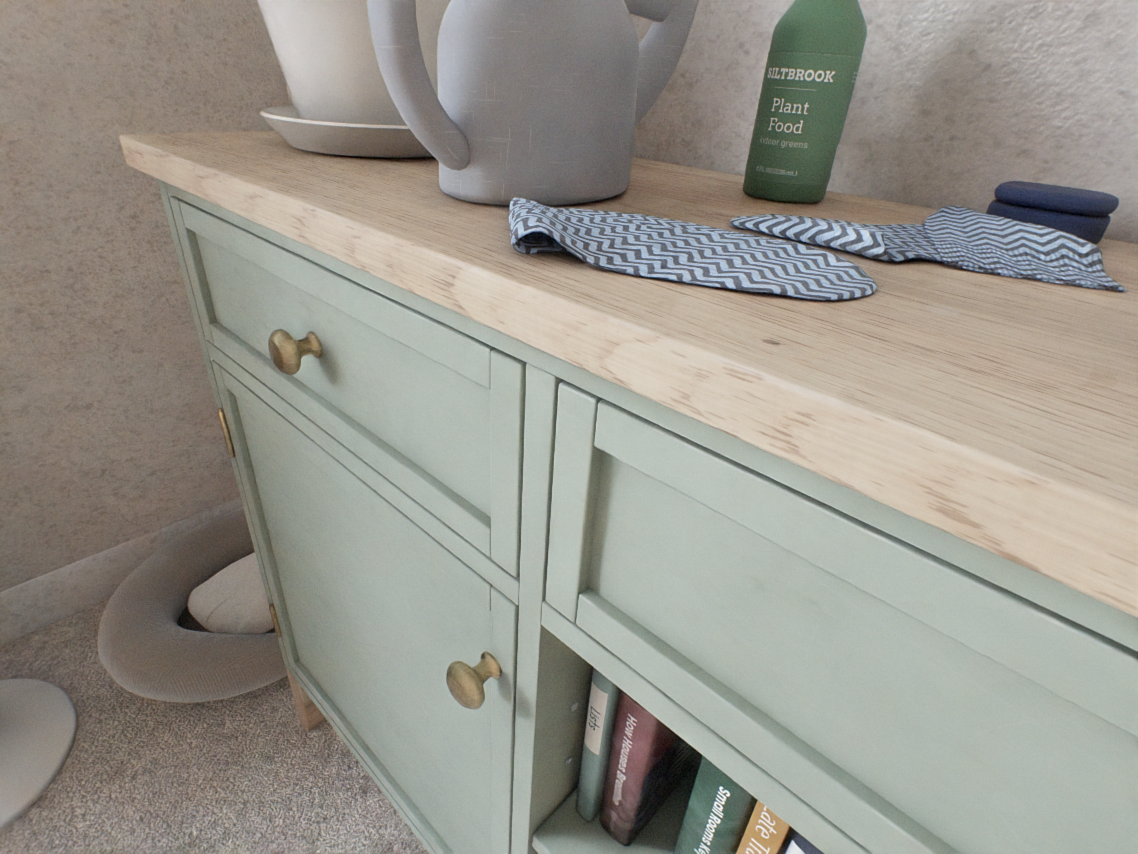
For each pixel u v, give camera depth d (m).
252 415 0.595
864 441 0.162
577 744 0.457
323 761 0.874
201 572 1.067
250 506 0.690
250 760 0.869
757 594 0.235
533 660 0.360
